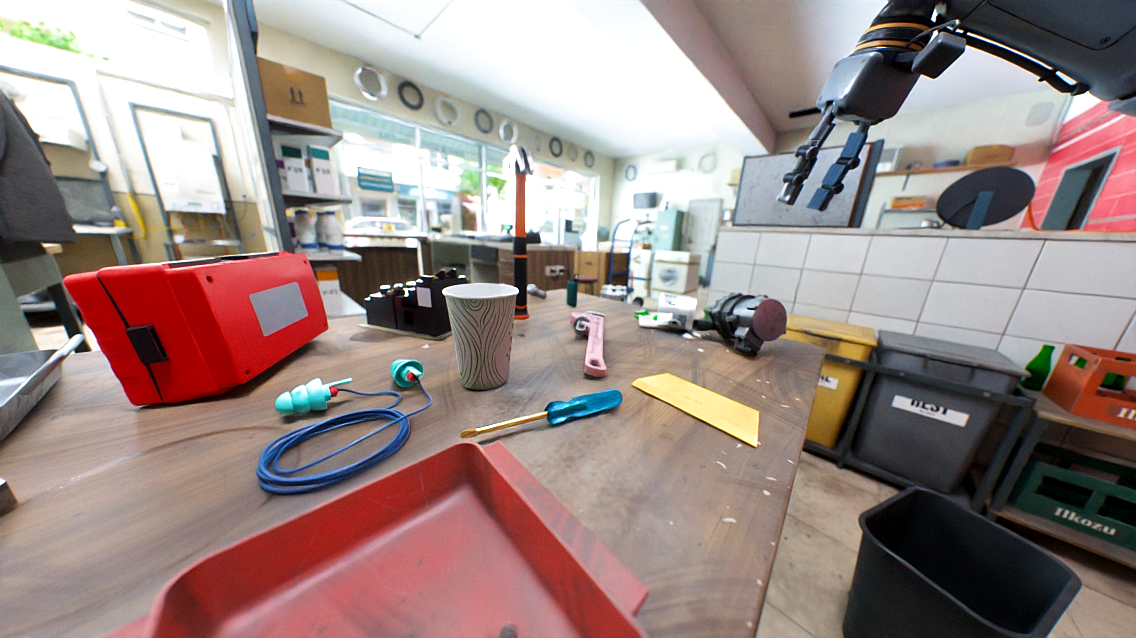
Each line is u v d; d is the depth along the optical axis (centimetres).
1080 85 27.5
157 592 13.9
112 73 286.7
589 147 763.5
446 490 19.0
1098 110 333.0
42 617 12.8
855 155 38.2
